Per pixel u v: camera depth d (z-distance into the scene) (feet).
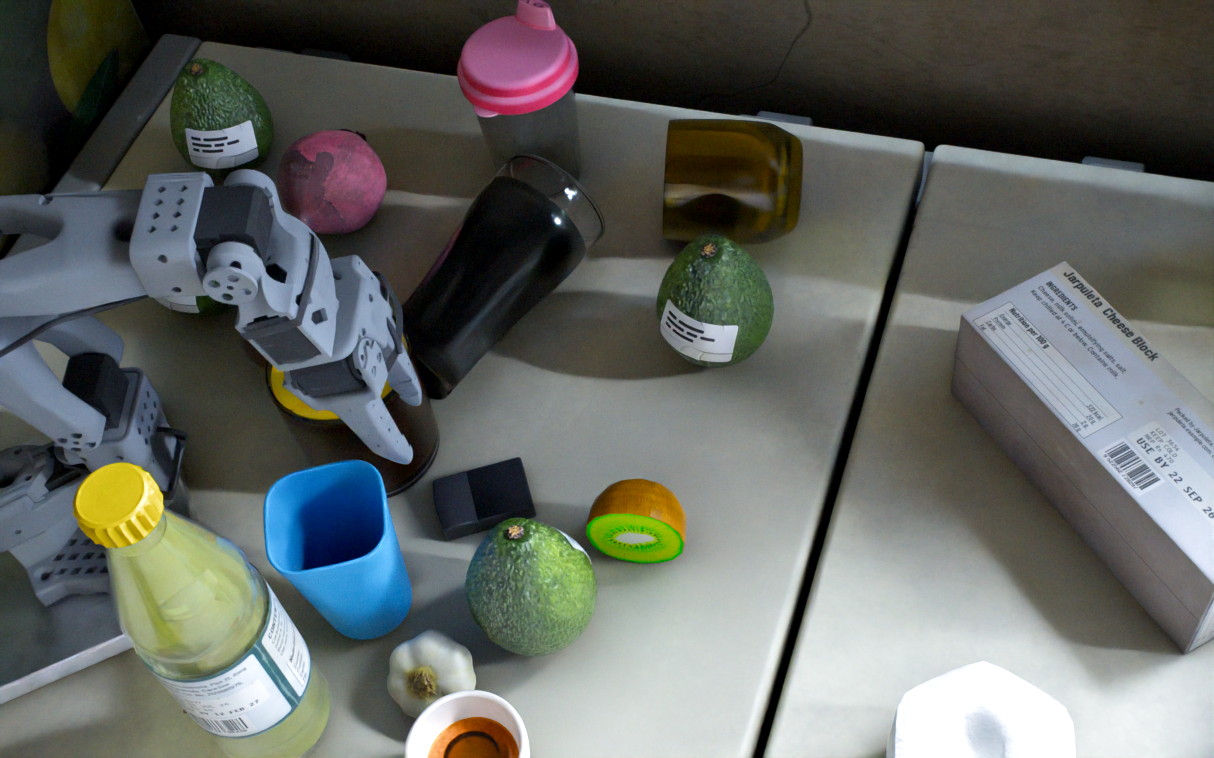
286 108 3.559
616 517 2.568
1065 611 2.526
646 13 3.552
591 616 2.541
